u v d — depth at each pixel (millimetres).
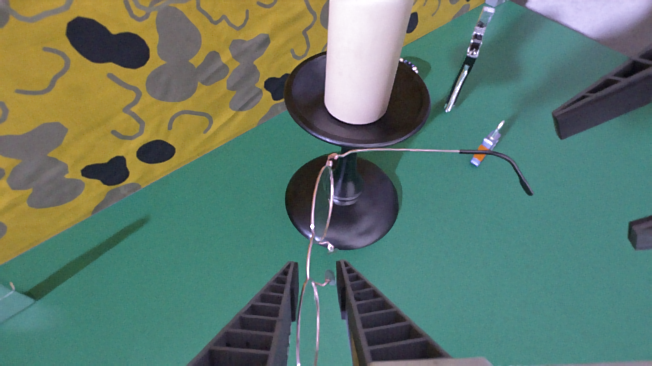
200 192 456
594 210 469
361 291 132
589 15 865
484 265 416
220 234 423
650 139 554
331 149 510
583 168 512
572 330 377
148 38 339
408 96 324
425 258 417
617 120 576
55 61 299
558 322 381
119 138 387
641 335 377
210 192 457
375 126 308
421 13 638
